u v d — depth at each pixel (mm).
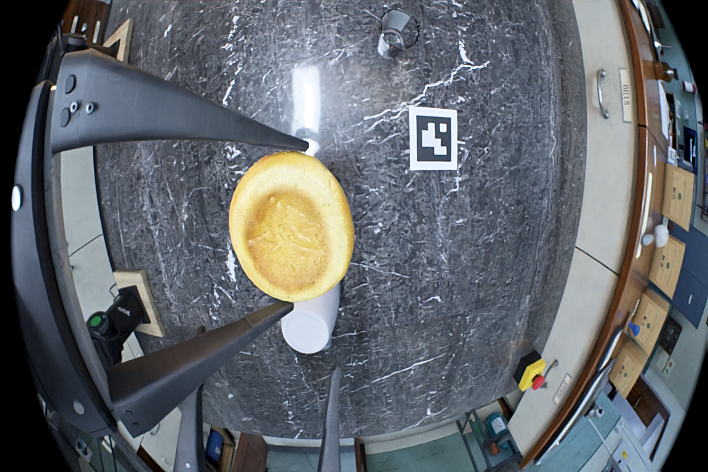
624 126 229
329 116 275
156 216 274
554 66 270
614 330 303
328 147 286
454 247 347
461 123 293
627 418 1882
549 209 353
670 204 188
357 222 319
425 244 340
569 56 261
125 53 163
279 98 260
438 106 284
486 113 291
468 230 342
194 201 280
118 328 215
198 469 75
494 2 234
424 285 361
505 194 332
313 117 273
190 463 73
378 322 371
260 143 86
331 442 107
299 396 410
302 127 275
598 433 913
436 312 380
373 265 340
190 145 256
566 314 480
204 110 59
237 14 211
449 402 474
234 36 222
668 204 198
